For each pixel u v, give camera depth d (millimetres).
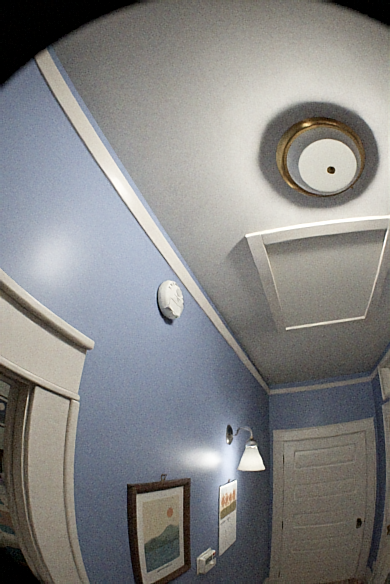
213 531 762
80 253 443
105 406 458
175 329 842
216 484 919
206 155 590
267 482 1989
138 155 567
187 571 475
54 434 292
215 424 1048
